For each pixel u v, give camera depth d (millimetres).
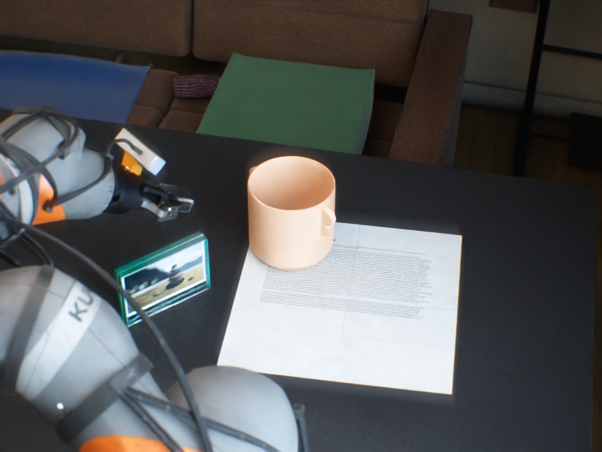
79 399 1109
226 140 2251
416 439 1692
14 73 3000
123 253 1998
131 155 1617
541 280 1956
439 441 1689
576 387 1770
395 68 2911
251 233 1947
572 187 2152
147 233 2039
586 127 3368
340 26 2892
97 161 1553
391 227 2058
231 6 2935
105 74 2983
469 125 3523
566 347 1835
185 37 3014
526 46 3430
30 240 1283
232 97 2738
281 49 2958
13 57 3019
